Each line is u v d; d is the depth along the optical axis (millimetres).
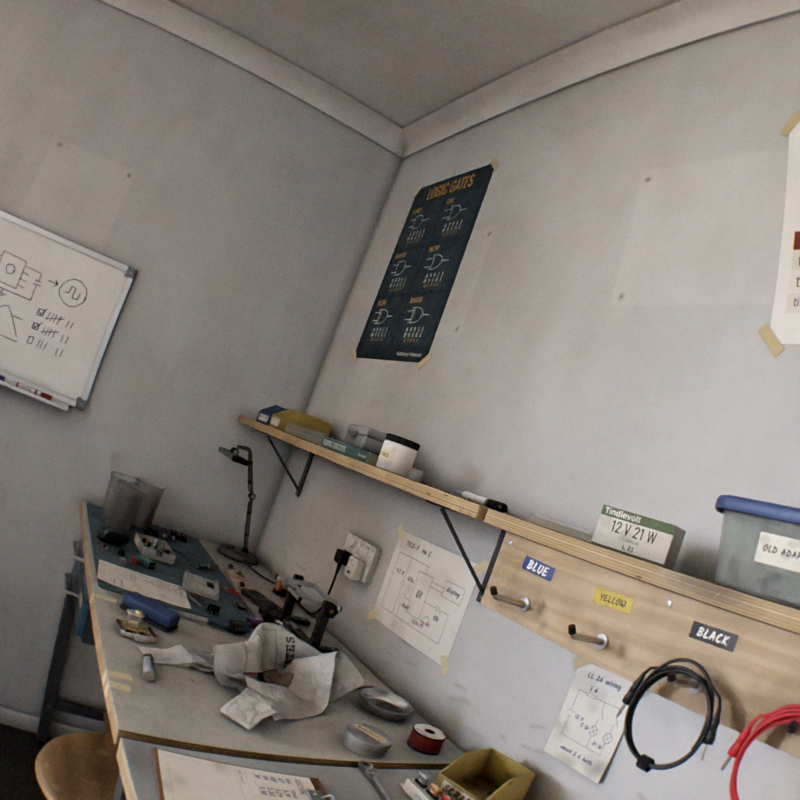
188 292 1882
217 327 1939
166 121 1784
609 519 752
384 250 2043
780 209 831
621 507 933
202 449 1944
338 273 2130
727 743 627
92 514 1623
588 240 1215
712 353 879
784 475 712
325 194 2081
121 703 711
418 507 1386
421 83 1806
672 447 890
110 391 1784
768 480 731
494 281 1449
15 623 1650
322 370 2112
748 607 498
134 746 621
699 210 982
